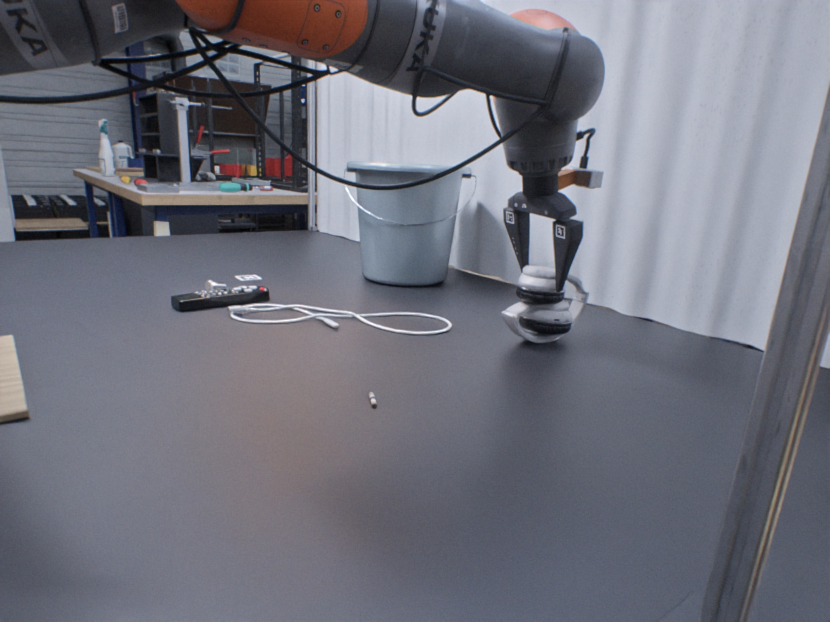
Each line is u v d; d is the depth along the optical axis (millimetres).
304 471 504
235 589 364
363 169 1202
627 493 496
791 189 873
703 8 939
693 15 951
